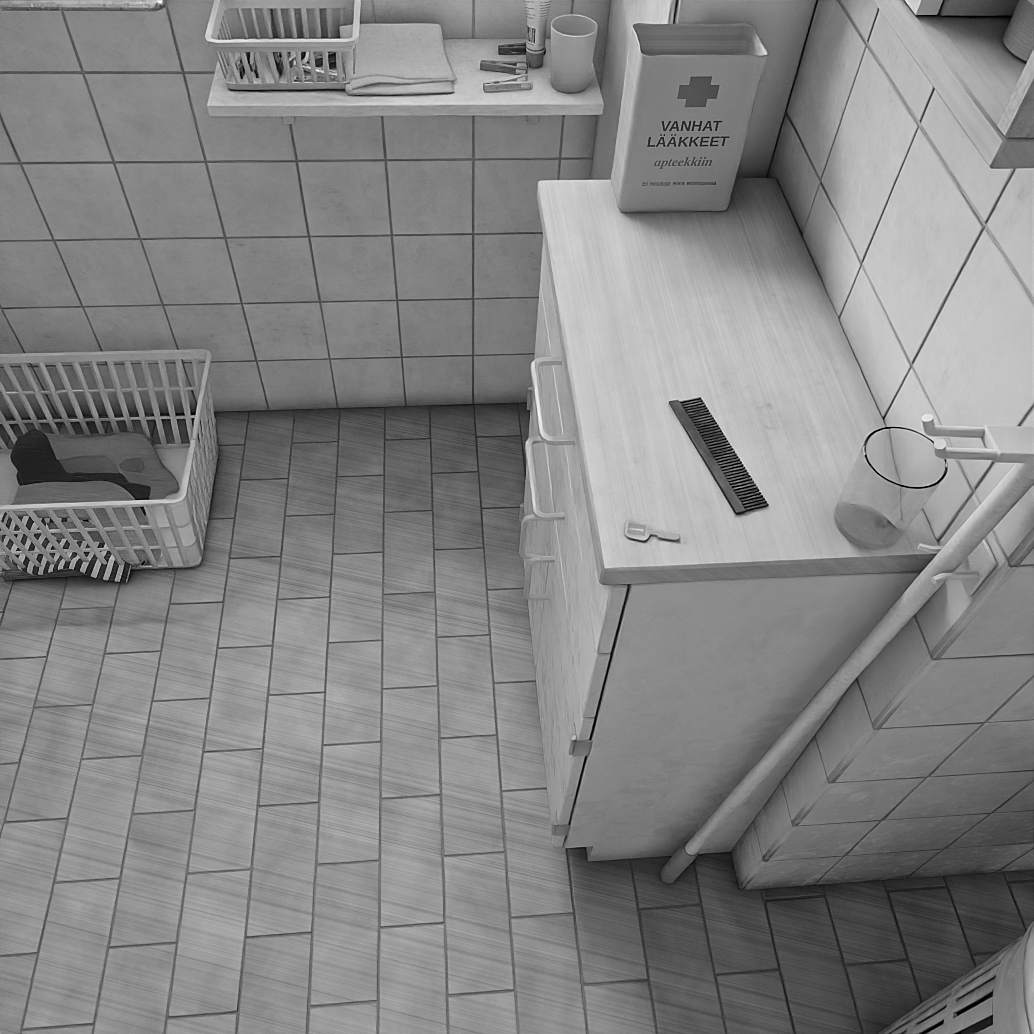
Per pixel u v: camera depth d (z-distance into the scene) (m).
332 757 1.563
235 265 1.738
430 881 1.445
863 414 0.919
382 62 1.346
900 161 0.867
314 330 1.880
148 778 1.529
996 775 1.113
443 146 1.578
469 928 1.405
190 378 1.958
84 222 1.641
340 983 1.352
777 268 1.059
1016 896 1.465
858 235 0.958
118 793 1.512
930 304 0.823
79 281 1.740
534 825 1.505
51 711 1.596
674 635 0.893
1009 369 0.714
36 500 1.821
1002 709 0.951
